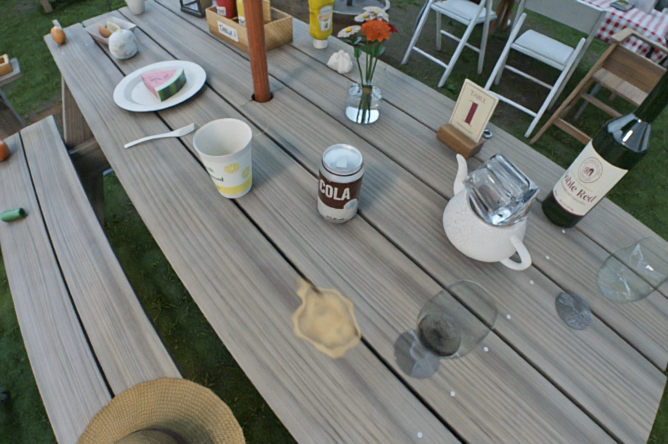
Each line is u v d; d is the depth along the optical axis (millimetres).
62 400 575
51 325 666
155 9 1073
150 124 660
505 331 423
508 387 378
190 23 1001
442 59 2485
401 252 496
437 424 353
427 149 644
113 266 770
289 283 457
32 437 866
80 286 731
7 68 1057
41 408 924
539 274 479
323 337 412
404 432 347
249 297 441
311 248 493
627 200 1642
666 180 1779
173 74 725
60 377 601
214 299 436
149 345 662
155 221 510
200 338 1122
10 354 1017
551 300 453
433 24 2940
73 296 714
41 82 2143
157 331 696
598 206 575
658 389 368
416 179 591
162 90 690
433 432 347
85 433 544
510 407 363
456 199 483
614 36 1324
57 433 536
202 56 846
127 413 571
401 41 2644
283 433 954
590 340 415
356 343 409
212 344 1112
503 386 379
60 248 791
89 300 712
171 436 521
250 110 698
